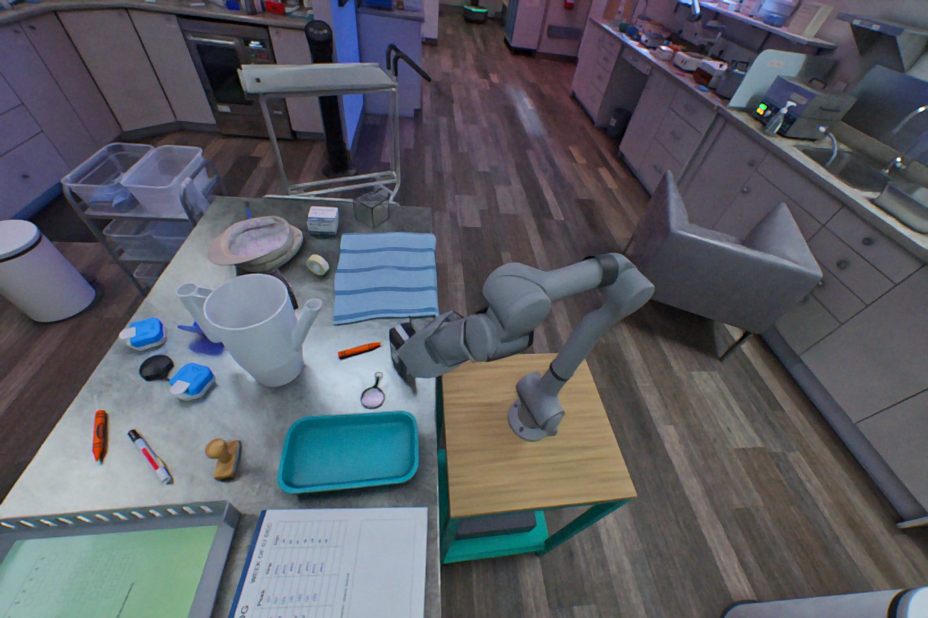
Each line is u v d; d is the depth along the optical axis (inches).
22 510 22.50
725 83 105.16
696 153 110.74
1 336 66.64
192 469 25.16
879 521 63.85
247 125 123.65
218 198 45.82
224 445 24.02
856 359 69.90
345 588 21.71
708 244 66.69
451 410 34.40
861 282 69.31
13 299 64.37
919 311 61.24
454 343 21.35
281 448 26.81
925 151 77.08
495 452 32.24
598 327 24.15
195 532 22.66
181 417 27.40
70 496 23.28
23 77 83.48
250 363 26.18
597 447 33.74
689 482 64.31
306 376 30.93
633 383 77.14
